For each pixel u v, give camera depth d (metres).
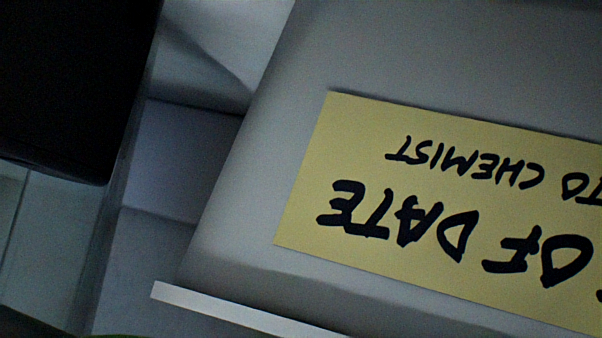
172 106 0.721
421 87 0.346
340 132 0.354
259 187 0.362
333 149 0.353
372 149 0.347
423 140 0.340
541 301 0.310
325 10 0.370
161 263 0.712
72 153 0.383
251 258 0.356
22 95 0.372
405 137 0.343
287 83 0.369
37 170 0.404
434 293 0.325
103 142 0.389
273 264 0.352
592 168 0.314
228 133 0.698
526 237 0.317
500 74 0.335
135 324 0.711
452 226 0.328
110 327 0.718
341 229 0.344
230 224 0.364
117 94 0.390
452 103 0.340
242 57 0.547
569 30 0.329
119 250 0.728
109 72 0.388
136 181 0.720
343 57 0.362
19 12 0.369
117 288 0.722
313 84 0.364
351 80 0.358
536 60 0.331
